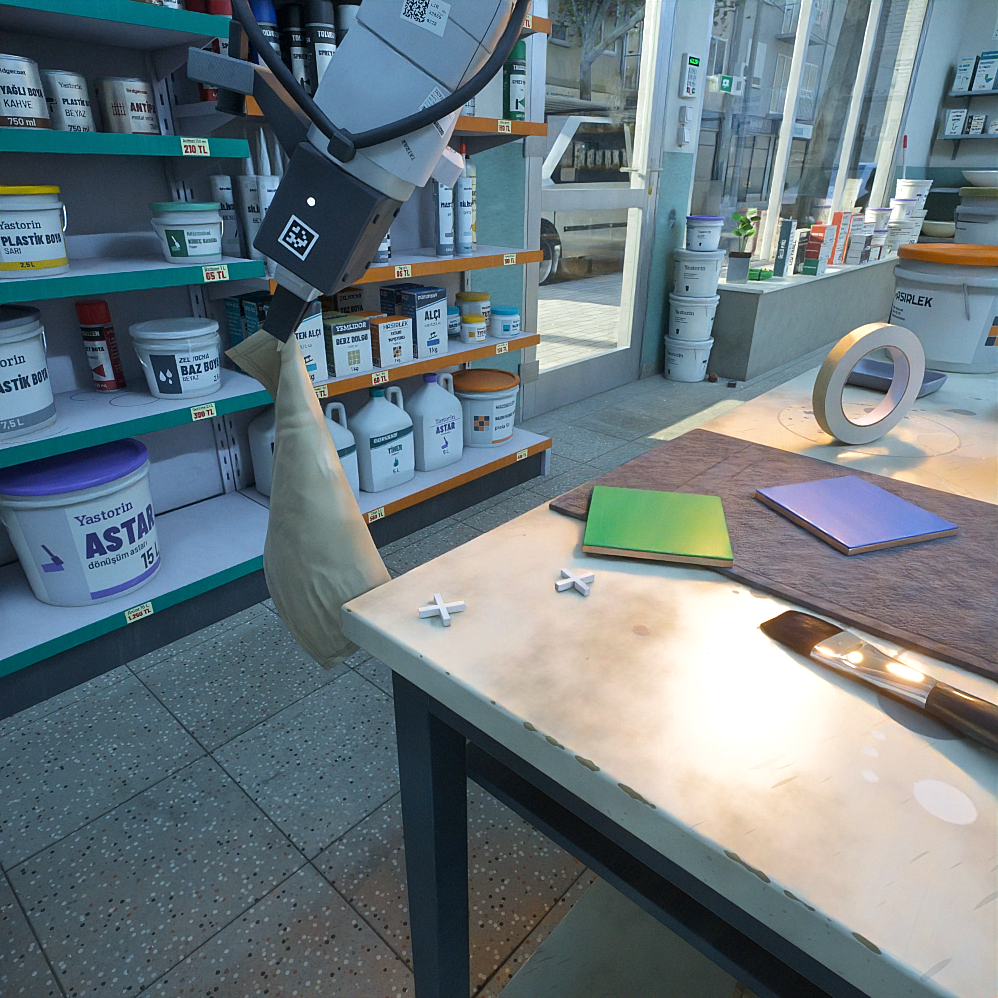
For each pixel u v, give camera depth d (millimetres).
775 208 4353
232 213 1694
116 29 1314
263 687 1458
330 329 1769
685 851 283
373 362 1928
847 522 501
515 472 2388
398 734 465
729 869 270
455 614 413
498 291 2674
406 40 346
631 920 804
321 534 486
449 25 345
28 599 1501
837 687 357
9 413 1308
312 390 465
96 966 943
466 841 515
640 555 464
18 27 1304
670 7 2946
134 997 910
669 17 2961
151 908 1018
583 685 356
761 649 385
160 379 1538
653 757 313
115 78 1382
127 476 1442
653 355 3721
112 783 1225
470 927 997
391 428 1978
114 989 917
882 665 353
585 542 470
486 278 2604
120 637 1496
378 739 1327
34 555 1412
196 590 1573
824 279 4118
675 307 3534
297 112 393
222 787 1219
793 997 349
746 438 697
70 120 1330
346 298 2000
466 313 2347
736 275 3636
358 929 992
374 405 1967
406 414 2027
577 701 345
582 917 807
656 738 323
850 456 654
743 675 365
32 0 1113
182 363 1527
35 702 1402
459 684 359
